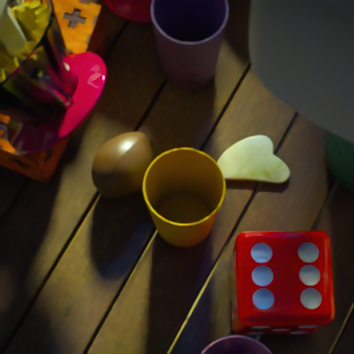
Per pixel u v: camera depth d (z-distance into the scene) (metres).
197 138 0.691
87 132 0.689
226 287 0.657
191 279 0.657
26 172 0.664
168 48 0.624
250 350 0.582
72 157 0.682
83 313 0.646
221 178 0.579
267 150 0.683
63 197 0.672
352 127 0.105
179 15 0.668
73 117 0.532
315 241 0.577
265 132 0.695
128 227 0.667
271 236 0.577
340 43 0.089
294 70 0.100
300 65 0.098
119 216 0.670
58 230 0.665
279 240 0.576
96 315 0.646
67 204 0.671
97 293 0.651
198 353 0.641
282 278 0.569
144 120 0.695
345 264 0.666
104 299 0.650
